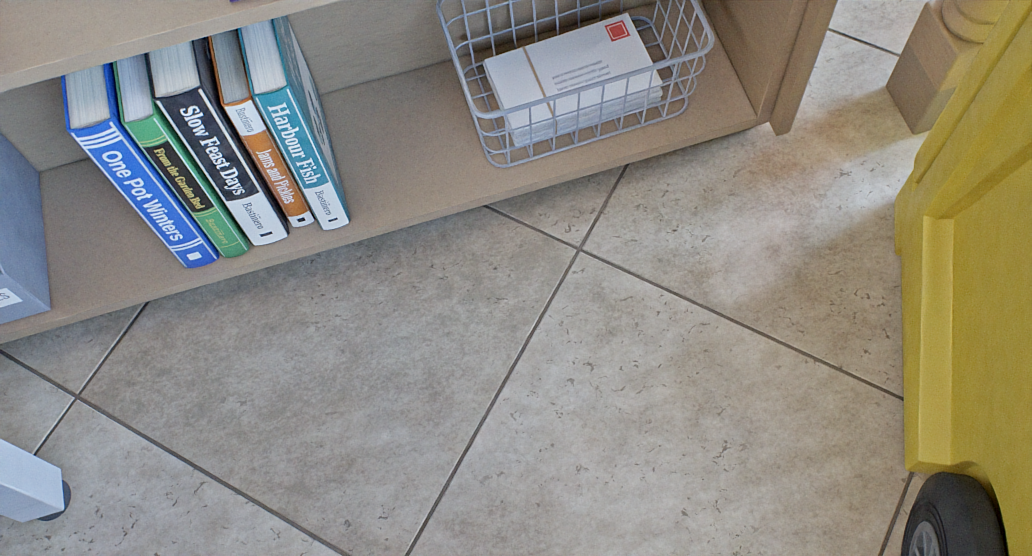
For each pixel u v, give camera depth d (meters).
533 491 1.107
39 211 1.156
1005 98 0.885
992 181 0.964
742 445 1.115
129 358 1.206
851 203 1.237
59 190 1.175
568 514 1.094
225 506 1.121
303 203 1.097
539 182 1.144
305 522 1.108
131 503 1.130
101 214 1.158
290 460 1.139
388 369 1.179
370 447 1.140
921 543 0.985
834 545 1.064
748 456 1.110
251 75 0.905
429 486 1.117
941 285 1.071
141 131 0.886
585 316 1.193
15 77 0.784
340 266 1.242
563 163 1.150
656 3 1.241
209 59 0.940
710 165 1.272
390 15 1.124
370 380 1.175
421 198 1.141
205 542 1.106
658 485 1.102
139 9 0.799
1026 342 0.862
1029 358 0.853
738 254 1.216
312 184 1.038
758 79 1.123
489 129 1.176
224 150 0.953
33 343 1.223
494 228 1.252
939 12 1.145
